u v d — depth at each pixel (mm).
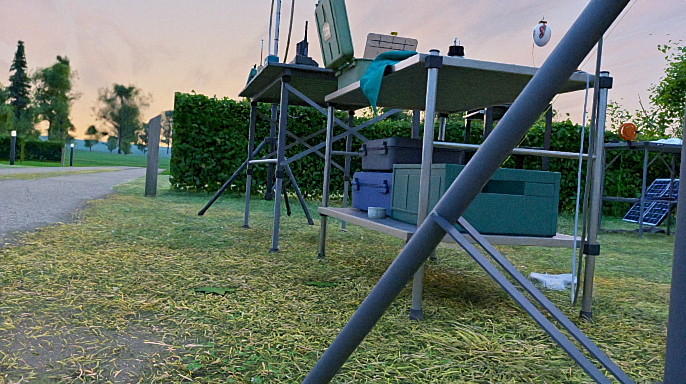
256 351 1089
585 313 1500
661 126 18793
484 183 569
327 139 2276
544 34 1648
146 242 2473
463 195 573
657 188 7187
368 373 996
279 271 1971
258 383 886
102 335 1119
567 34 507
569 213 7686
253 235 2815
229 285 1686
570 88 1655
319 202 6728
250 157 3327
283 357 1064
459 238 565
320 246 2284
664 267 2736
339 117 6876
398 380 972
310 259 2319
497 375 1032
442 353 1157
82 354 997
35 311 1264
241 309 1397
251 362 1024
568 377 1059
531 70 1463
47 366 933
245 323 1283
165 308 1365
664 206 6653
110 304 1353
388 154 1922
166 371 926
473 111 5918
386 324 1336
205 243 2488
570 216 7426
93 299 1409
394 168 1806
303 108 6733
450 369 1056
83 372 917
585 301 1503
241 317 1333
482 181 566
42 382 868
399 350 1158
